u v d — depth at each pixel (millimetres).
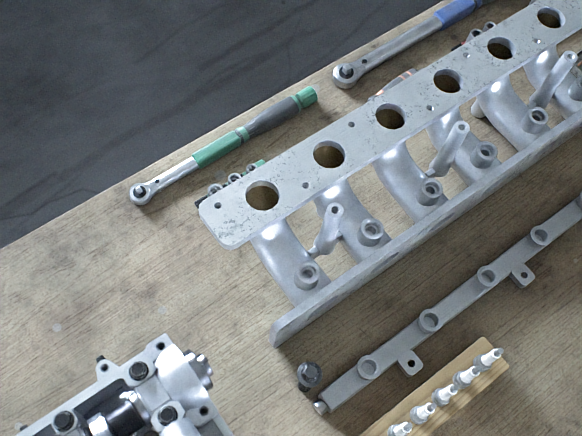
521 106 848
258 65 2019
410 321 770
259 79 1996
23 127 1862
